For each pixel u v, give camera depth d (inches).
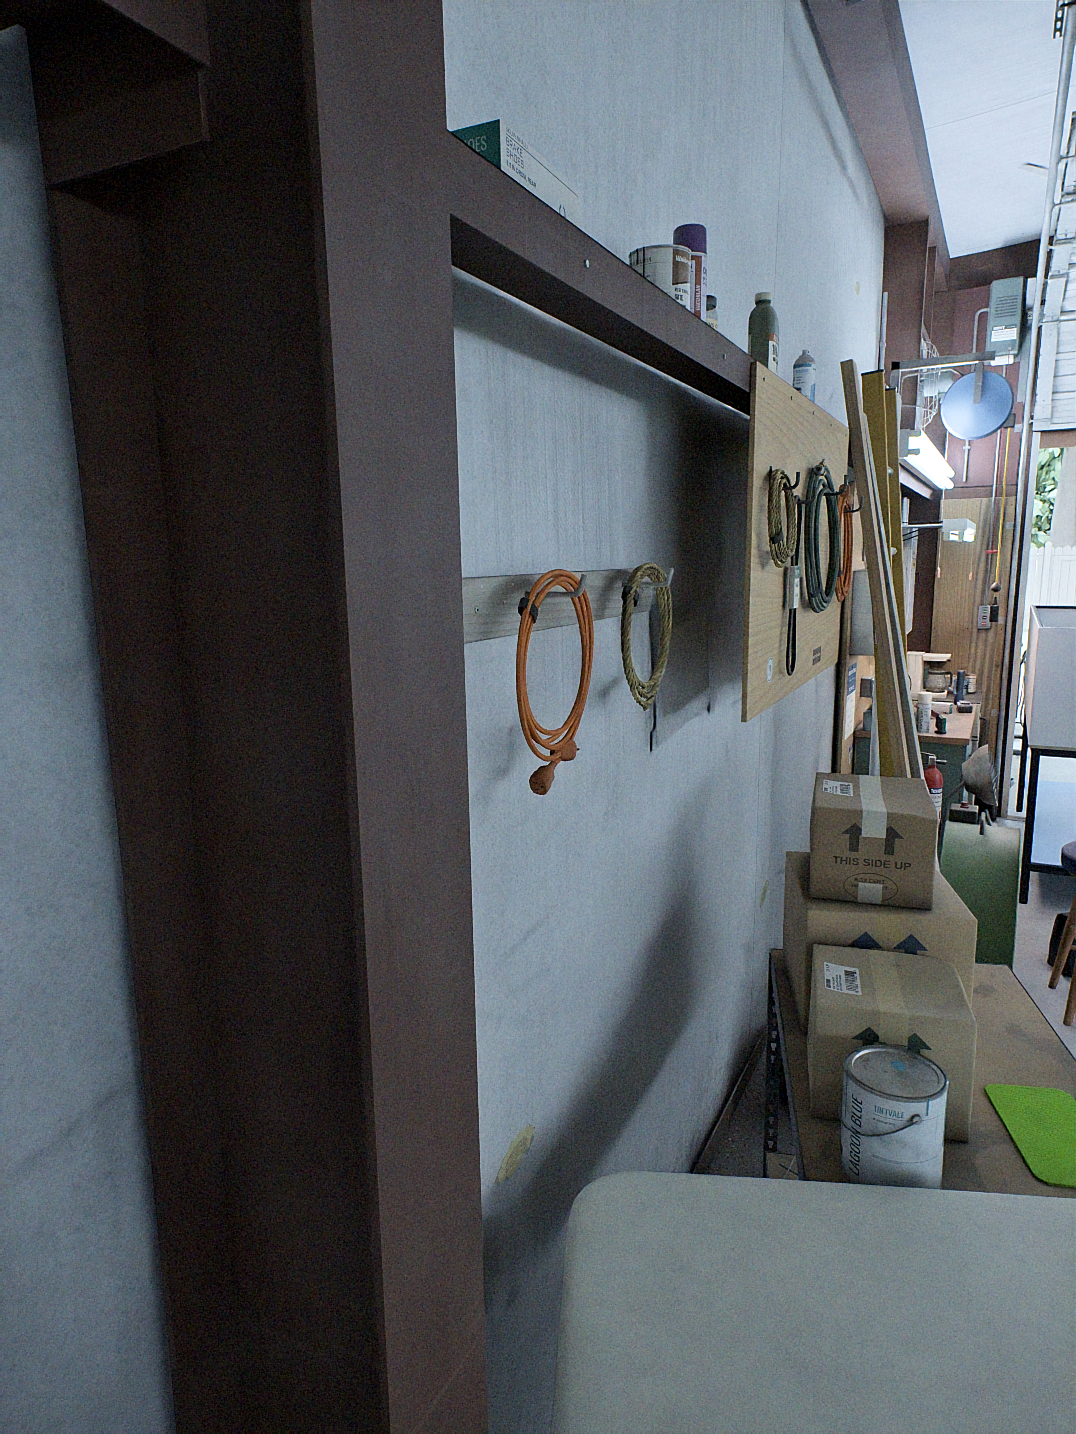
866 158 152.40
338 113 22.84
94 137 25.23
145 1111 33.43
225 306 28.09
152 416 30.10
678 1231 53.53
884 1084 60.21
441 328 27.45
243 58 26.23
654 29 69.61
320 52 22.15
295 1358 35.28
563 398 61.23
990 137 163.71
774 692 84.21
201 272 28.28
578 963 68.92
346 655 24.69
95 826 30.76
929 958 74.50
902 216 179.13
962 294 226.56
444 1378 32.12
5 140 27.21
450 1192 31.57
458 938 30.84
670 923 88.34
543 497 59.32
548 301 53.94
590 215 62.51
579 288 42.81
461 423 50.08
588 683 58.01
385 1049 27.44
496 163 37.91
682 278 60.23
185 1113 33.48
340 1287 33.42
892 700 116.56
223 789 31.81
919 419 202.86
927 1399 43.10
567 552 62.91
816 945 76.89
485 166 34.82
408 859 27.82
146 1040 31.66
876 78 126.98
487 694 54.24
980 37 131.84
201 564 30.44
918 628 247.55
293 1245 34.24
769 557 78.65
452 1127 31.37
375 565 25.36
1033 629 201.09
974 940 76.20
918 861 77.31
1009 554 231.44
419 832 28.26
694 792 92.65
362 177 23.80
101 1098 31.69
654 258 59.67
